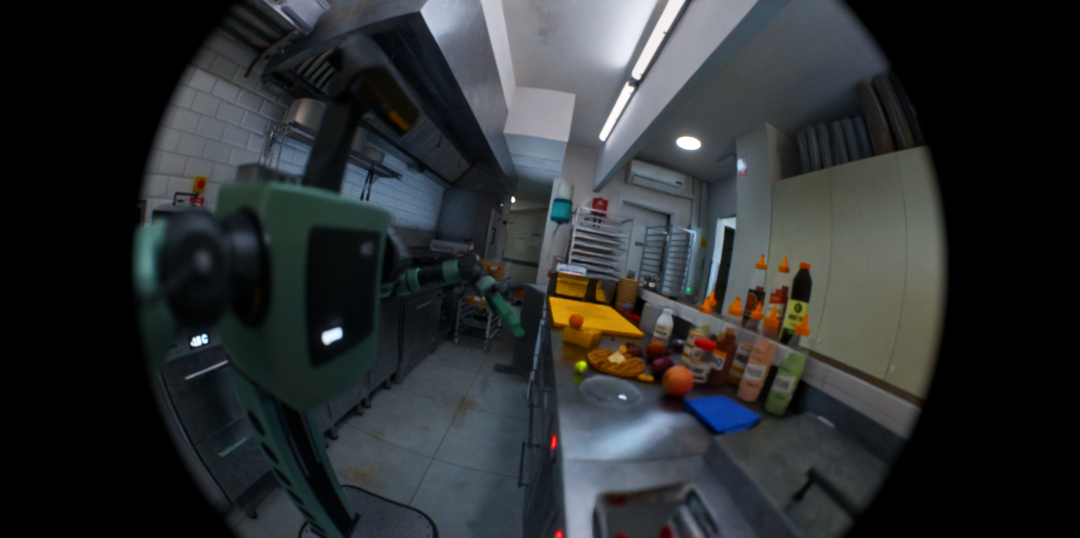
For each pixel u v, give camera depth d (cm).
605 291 170.8
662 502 22.0
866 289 54.5
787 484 13.9
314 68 72.1
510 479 107.3
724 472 23.8
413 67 131.9
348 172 159.7
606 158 259.3
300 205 18.3
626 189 327.9
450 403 169.1
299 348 19.7
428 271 77.3
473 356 261.8
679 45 84.1
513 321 62.8
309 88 77.4
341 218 25.0
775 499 12.5
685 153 262.2
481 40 97.9
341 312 27.2
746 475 19.5
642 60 124.4
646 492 23.0
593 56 143.5
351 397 107.0
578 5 94.7
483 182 359.0
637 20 96.4
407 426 129.5
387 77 22.6
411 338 183.6
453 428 141.6
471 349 278.9
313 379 21.5
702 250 320.5
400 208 257.6
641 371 67.5
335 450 84.4
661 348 79.1
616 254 328.1
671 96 100.4
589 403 50.0
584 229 284.4
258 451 34.2
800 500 9.5
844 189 70.2
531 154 251.5
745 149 173.6
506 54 145.3
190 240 5.4
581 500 23.6
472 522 73.0
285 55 45.4
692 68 76.0
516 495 96.0
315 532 23.8
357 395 113.1
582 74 169.3
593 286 178.4
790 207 123.1
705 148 232.6
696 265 322.0
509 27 121.9
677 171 324.0
